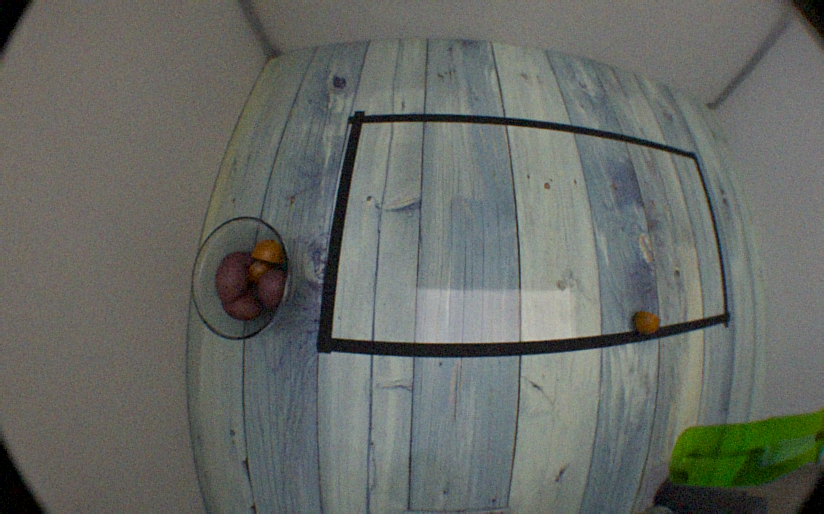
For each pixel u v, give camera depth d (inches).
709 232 19.42
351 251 19.64
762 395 13.38
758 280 17.59
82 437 4.94
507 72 24.38
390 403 16.79
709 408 14.60
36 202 4.46
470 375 17.20
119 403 9.29
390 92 23.68
